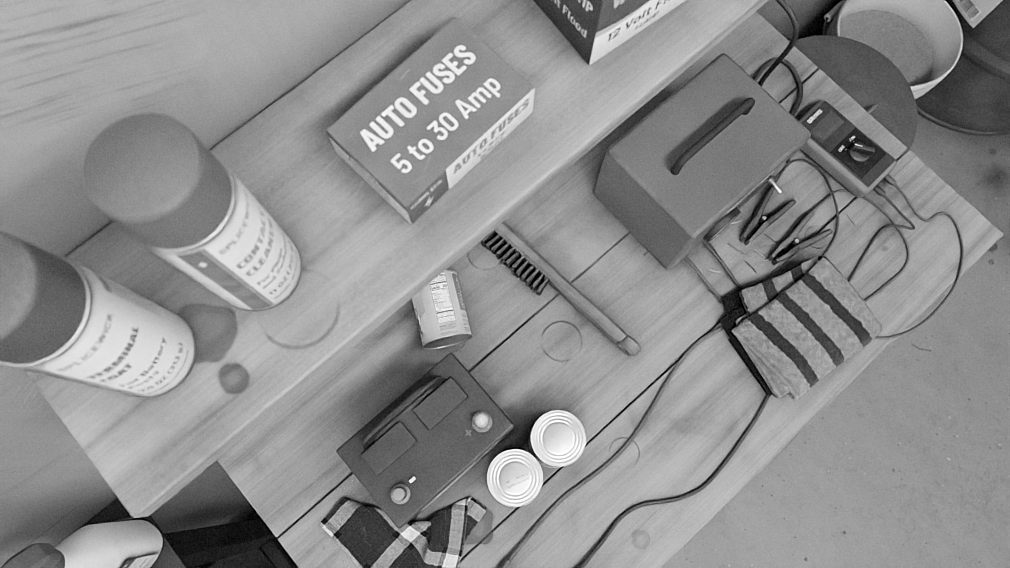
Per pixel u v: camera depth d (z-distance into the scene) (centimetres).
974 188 214.7
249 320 57.6
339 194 60.2
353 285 58.3
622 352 115.7
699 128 106.6
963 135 218.8
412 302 117.6
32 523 96.2
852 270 119.1
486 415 97.2
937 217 121.3
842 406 199.2
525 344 116.0
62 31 43.6
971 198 213.9
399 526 94.0
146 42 48.4
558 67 63.1
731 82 108.4
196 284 58.3
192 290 58.2
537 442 102.3
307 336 57.3
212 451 55.2
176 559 108.1
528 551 108.4
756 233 118.4
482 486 110.6
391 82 58.3
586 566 107.9
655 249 116.3
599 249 119.9
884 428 197.8
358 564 107.7
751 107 105.0
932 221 121.1
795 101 126.4
